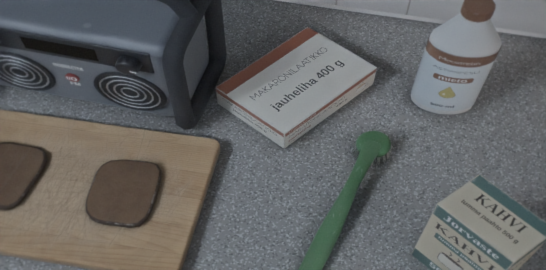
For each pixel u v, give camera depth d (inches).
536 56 42.28
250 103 38.35
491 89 40.95
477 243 29.31
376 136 37.55
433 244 32.56
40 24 34.50
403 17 43.88
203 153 37.66
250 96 38.61
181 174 36.95
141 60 34.40
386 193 37.23
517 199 37.00
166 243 34.80
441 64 35.97
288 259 35.21
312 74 39.42
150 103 38.00
